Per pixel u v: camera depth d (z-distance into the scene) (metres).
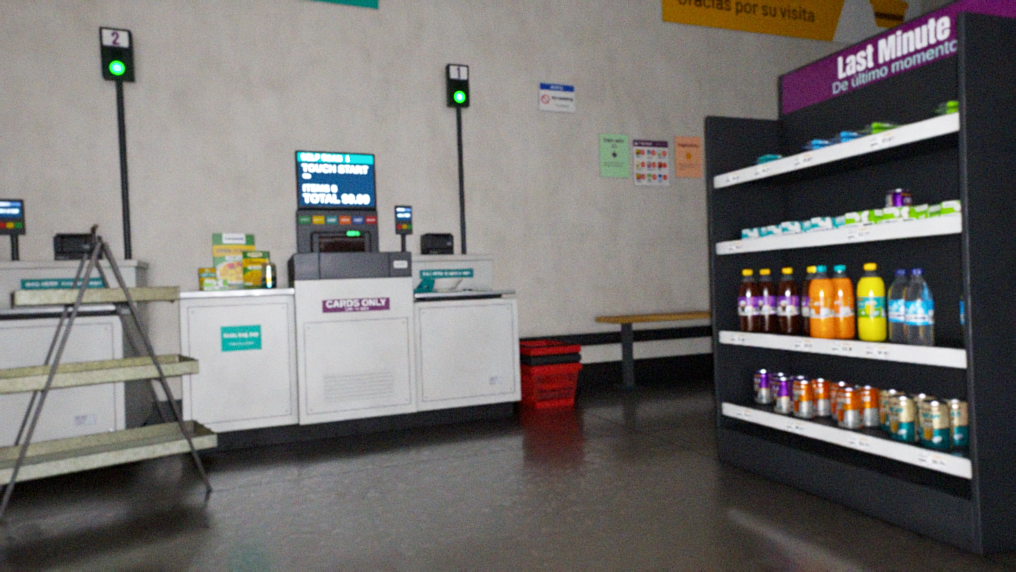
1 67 3.054
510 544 1.653
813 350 1.957
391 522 1.842
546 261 4.040
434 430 3.009
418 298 3.255
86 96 3.169
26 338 2.490
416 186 3.745
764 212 2.427
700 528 1.718
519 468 2.331
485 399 3.147
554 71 4.070
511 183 3.959
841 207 2.230
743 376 2.386
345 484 2.222
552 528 1.750
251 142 3.428
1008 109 1.566
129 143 3.230
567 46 4.104
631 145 4.269
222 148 3.378
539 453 2.528
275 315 2.823
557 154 4.073
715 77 4.516
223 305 2.749
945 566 1.472
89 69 3.175
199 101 3.343
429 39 3.781
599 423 3.029
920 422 1.704
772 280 2.439
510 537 1.699
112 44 3.131
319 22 3.559
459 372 3.101
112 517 2.001
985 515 1.526
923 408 1.688
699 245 4.459
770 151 2.439
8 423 2.470
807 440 2.126
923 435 1.692
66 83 3.141
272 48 3.471
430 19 3.784
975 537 1.530
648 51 4.321
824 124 2.285
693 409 3.283
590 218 4.155
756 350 2.409
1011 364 1.564
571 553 1.586
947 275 1.906
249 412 2.783
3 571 1.646
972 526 1.535
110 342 2.586
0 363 2.462
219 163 3.372
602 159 4.184
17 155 3.070
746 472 2.197
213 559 1.644
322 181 3.391
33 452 2.252
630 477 2.179
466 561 1.562
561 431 2.892
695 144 4.446
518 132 3.979
